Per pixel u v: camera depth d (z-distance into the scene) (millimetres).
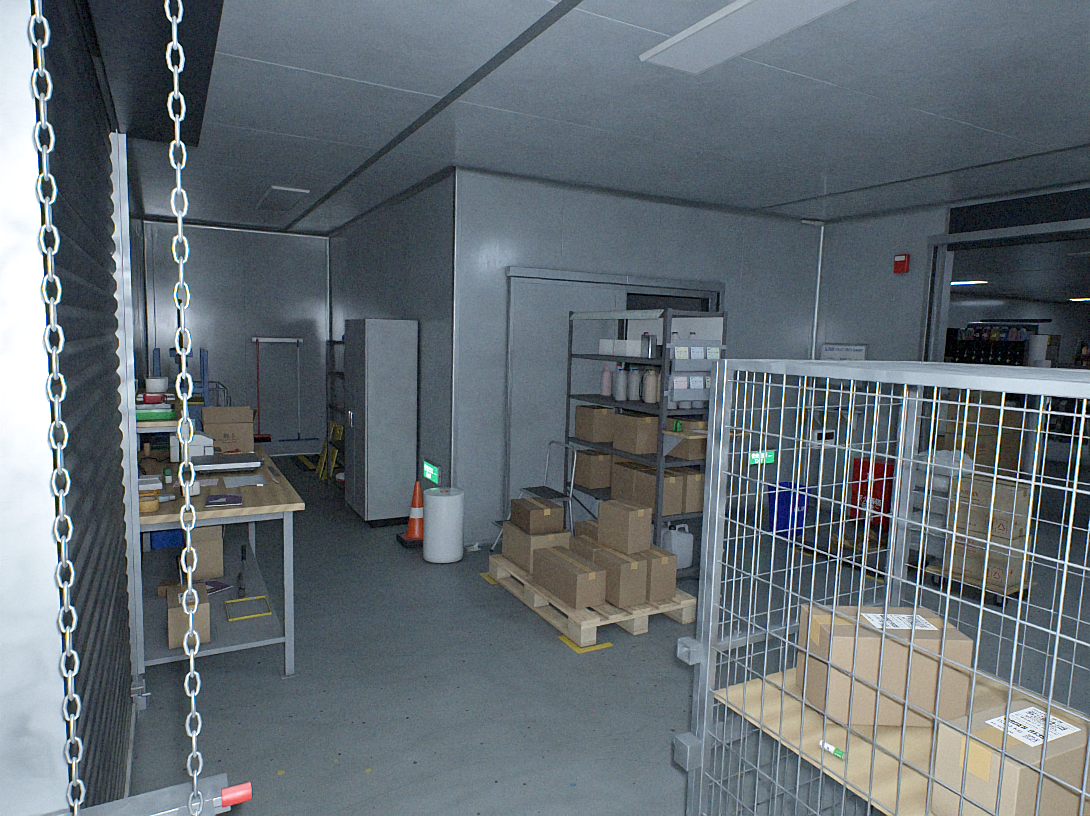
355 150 4616
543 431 5497
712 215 6149
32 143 775
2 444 792
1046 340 9233
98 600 1813
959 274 11400
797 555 5362
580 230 5521
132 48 1855
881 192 5427
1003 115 3549
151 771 2552
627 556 3963
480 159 4759
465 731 2866
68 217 1398
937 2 2402
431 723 2918
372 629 3817
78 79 1657
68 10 1495
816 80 3149
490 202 5128
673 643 3751
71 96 1538
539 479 5528
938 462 5338
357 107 3721
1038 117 3564
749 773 2643
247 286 8418
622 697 3173
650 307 9284
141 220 7704
